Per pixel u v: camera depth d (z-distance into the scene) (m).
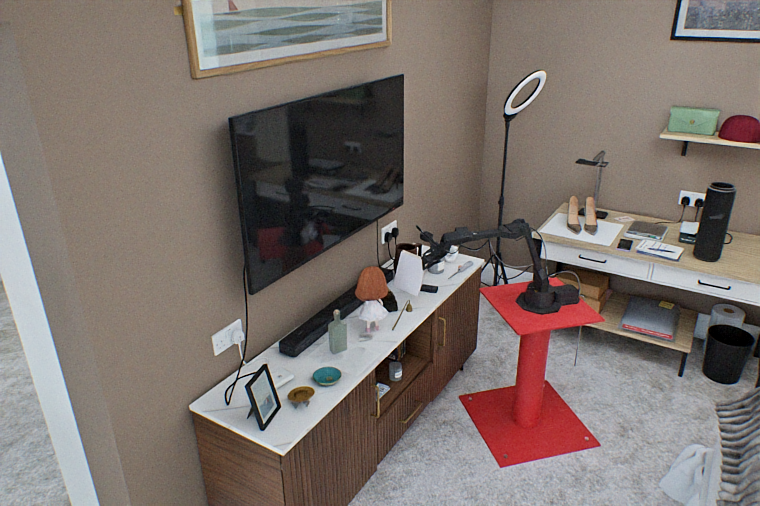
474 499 2.617
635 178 3.651
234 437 2.046
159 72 1.758
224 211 2.105
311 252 2.408
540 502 2.598
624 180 3.690
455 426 3.048
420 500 2.615
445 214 3.787
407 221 3.349
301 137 2.202
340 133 2.410
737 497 1.805
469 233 2.565
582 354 3.622
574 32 3.541
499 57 3.833
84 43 1.546
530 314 2.700
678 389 3.304
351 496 2.416
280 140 2.105
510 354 3.630
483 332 3.860
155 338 1.954
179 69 1.817
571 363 3.538
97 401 1.863
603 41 3.475
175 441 2.132
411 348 2.936
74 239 1.635
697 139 3.208
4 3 1.366
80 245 1.654
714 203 2.954
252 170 2.014
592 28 3.481
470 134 3.867
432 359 2.892
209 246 2.077
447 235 2.556
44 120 1.498
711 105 3.299
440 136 3.488
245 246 2.074
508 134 3.985
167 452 2.109
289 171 2.183
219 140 2.016
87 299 1.708
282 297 2.499
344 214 2.560
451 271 3.075
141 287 1.863
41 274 1.757
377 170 2.721
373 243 3.068
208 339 2.169
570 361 3.557
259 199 2.074
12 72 1.454
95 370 1.793
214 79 1.942
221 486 2.217
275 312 2.479
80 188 1.619
